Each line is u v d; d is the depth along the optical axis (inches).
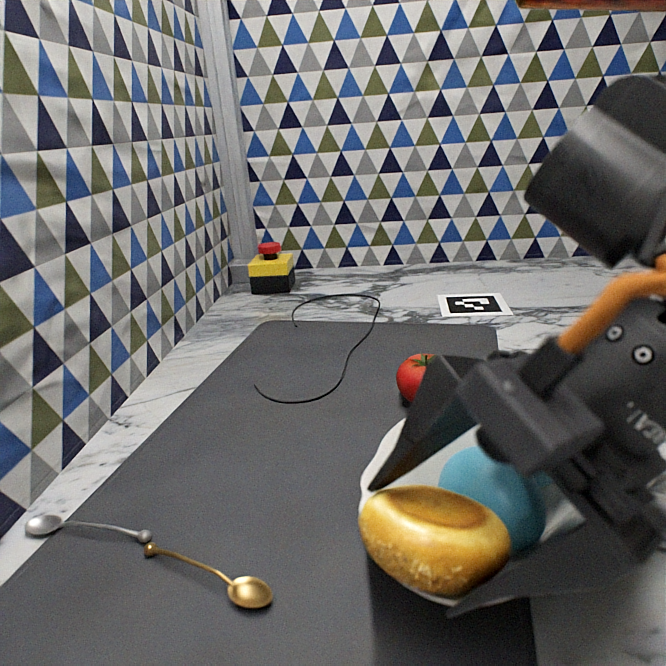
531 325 26.67
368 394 21.03
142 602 12.41
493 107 34.81
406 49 33.94
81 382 19.03
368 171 37.09
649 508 10.20
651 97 7.79
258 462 17.28
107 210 21.22
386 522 9.43
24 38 16.57
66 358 18.19
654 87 7.73
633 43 32.73
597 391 8.59
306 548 13.63
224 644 11.25
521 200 36.95
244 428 19.31
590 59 33.26
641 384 8.22
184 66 30.15
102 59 21.22
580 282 32.52
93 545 14.28
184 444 18.60
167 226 27.04
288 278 34.43
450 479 12.47
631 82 7.89
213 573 12.57
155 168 25.84
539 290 31.66
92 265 20.00
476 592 8.75
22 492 15.81
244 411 20.47
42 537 14.82
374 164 36.87
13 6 16.12
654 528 8.71
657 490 14.81
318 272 39.08
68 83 18.84
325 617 11.68
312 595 12.25
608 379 8.50
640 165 7.99
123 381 22.04
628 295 5.75
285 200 38.39
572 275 33.96
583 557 7.71
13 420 15.53
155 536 14.43
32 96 16.86
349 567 12.95
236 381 22.96
